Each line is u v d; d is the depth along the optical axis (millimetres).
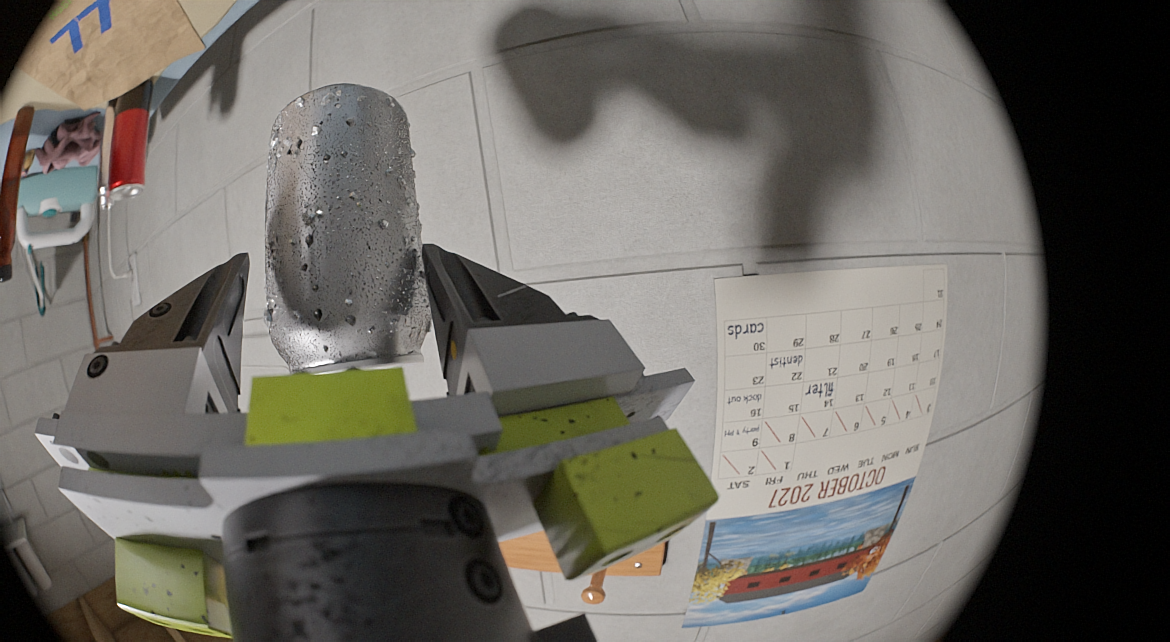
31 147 175
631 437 80
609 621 378
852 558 252
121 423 51
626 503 63
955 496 175
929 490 202
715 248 277
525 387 87
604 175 297
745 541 303
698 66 248
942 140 150
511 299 118
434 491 59
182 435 56
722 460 302
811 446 268
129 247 670
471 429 74
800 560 281
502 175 325
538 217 322
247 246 460
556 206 315
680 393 116
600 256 311
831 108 209
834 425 257
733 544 308
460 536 56
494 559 58
